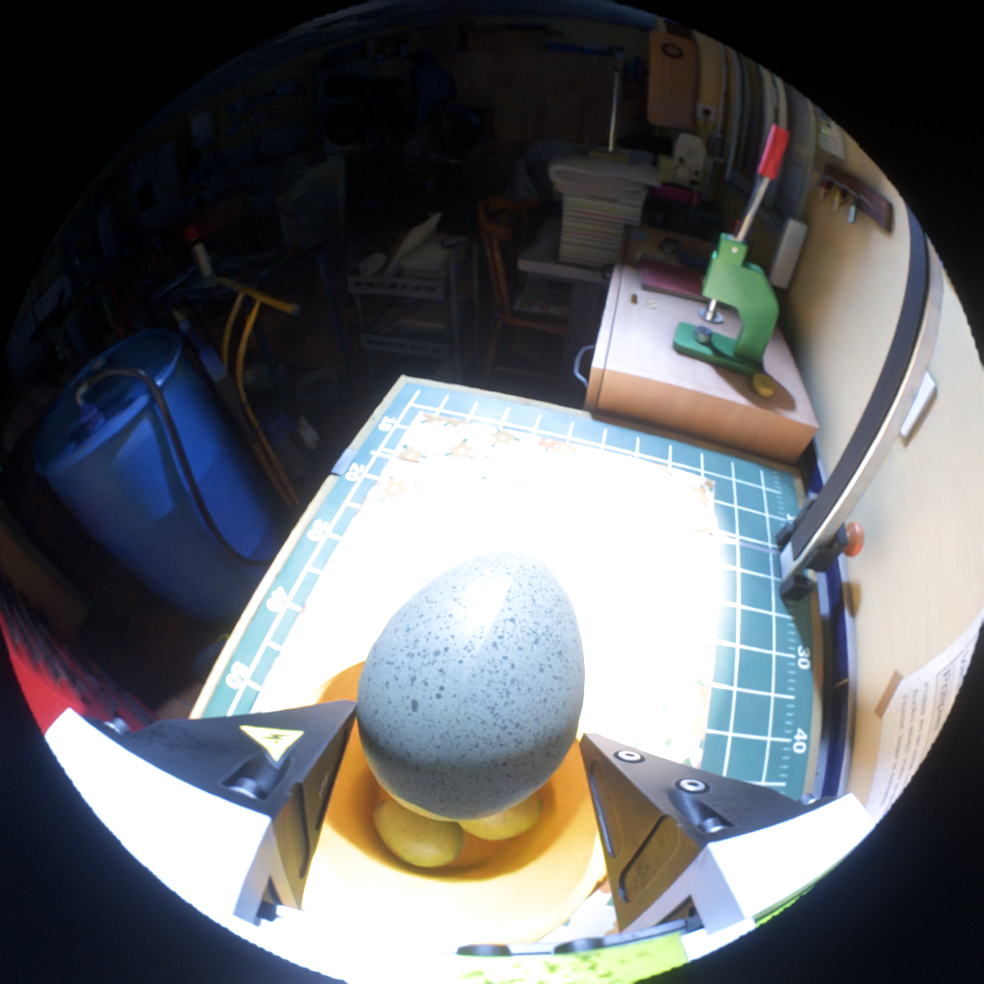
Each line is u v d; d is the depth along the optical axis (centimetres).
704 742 34.0
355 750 27.9
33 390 255.6
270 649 40.2
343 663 22.6
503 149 371.4
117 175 307.1
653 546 48.0
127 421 63.2
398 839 24.5
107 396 67.0
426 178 420.2
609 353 60.7
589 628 42.0
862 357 43.7
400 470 55.4
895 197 22.7
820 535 35.8
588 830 17.7
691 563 46.4
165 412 69.8
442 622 9.0
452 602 9.4
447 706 7.8
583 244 120.7
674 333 65.4
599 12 175.6
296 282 299.3
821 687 36.0
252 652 39.8
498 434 59.4
